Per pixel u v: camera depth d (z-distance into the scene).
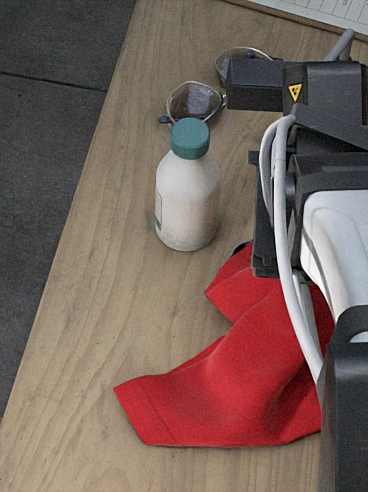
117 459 1.099
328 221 0.752
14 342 2.179
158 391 1.116
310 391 1.118
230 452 1.103
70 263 1.200
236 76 0.969
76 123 2.418
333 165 0.805
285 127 0.833
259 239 0.983
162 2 1.367
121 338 1.160
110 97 1.301
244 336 1.118
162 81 1.312
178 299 1.180
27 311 2.210
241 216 1.227
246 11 1.360
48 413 1.122
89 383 1.137
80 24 2.544
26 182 2.349
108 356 1.150
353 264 0.706
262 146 0.857
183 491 1.084
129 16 2.555
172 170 1.127
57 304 1.178
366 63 1.324
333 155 0.817
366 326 0.644
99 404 1.126
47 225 2.301
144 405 1.109
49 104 2.441
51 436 1.111
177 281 1.190
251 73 0.972
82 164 2.369
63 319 1.170
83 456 1.101
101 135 1.277
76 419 1.119
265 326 1.113
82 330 1.164
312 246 0.780
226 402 1.111
